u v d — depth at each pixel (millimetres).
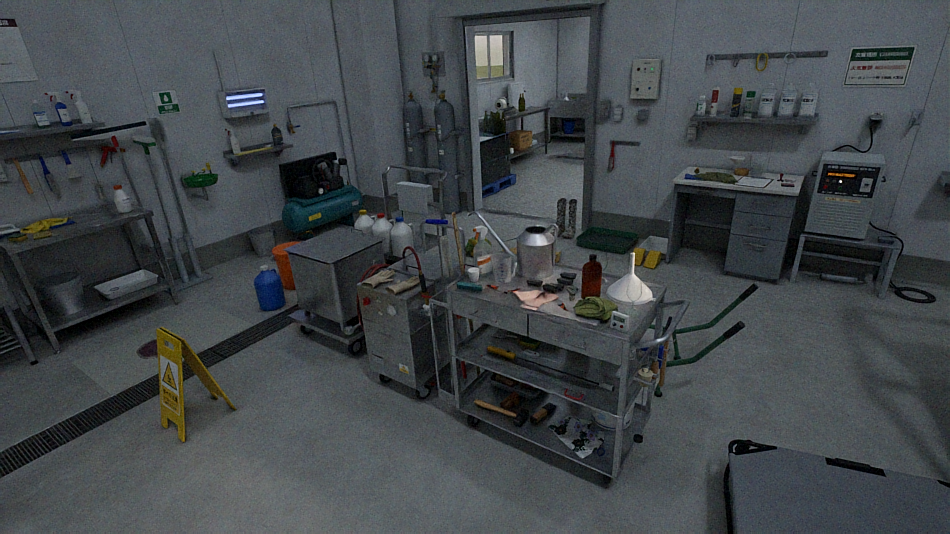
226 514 2332
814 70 3951
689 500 2278
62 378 3423
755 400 2874
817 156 4144
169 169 4478
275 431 2834
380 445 2692
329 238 3621
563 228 5580
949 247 3868
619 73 4815
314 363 3440
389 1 5851
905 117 3742
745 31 4118
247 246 5451
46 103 3833
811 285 4129
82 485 2537
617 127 5015
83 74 3986
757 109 4268
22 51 3662
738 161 4331
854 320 3605
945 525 1848
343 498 2383
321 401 3059
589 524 2190
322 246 3477
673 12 4367
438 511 2290
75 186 4085
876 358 3181
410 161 6429
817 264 4423
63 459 2713
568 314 2141
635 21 4568
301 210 5424
